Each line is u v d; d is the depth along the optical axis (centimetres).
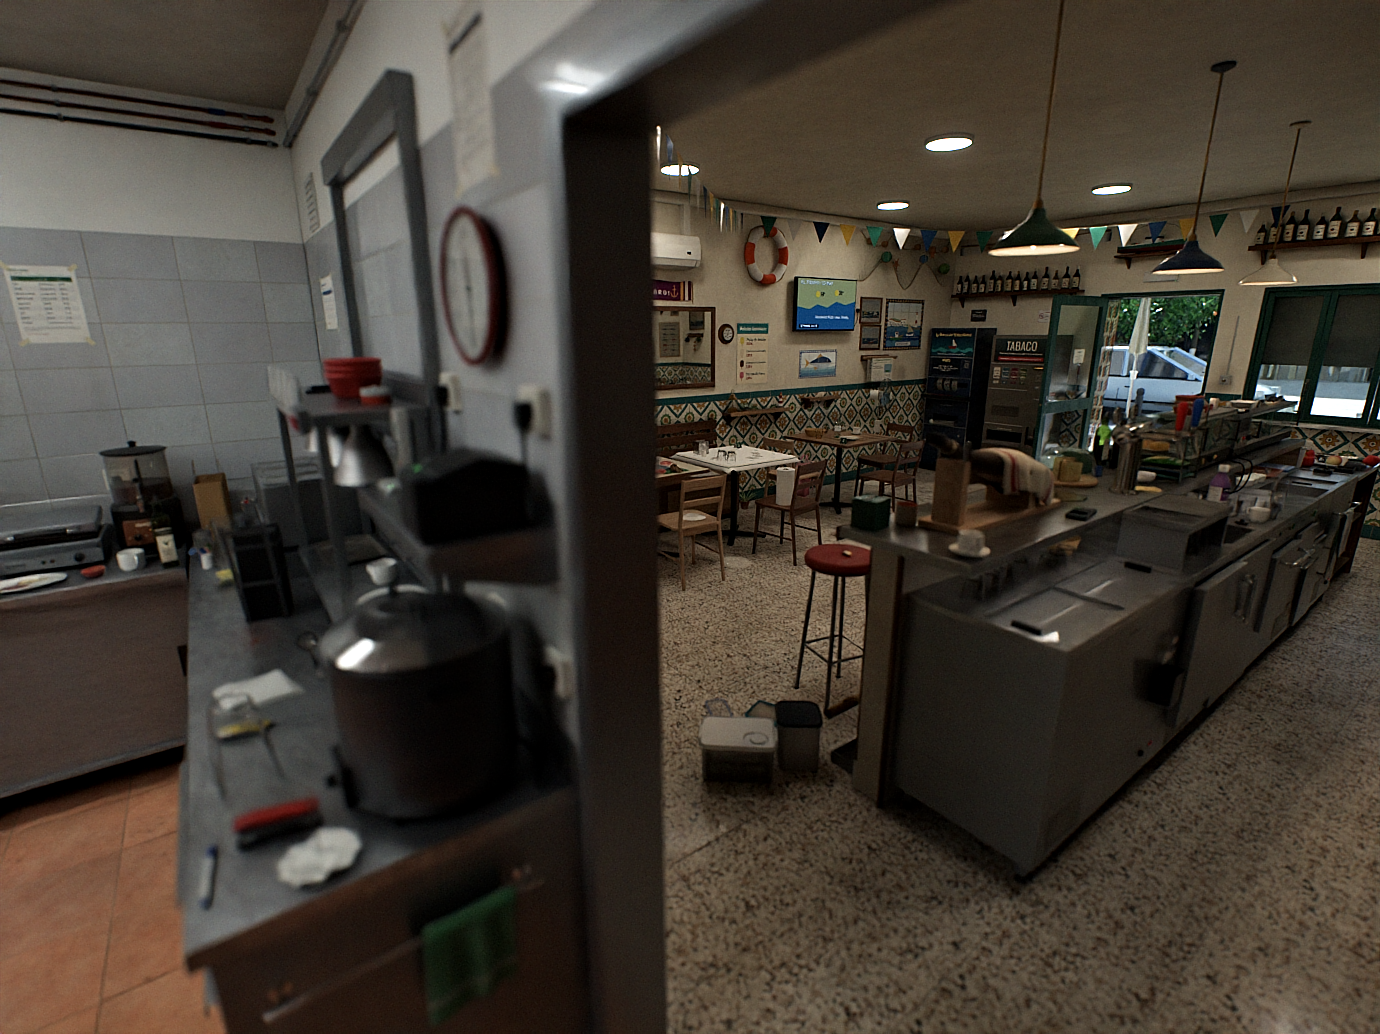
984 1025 171.6
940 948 193.4
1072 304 665.8
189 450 298.0
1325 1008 174.4
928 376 836.1
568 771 131.7
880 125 385.1
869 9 63.3
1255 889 212.4
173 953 192.6
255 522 278.2
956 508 231.8
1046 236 222.8
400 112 145.5
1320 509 360.8
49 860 226.8
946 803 230.5
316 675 173.0
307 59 234.1
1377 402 551.9
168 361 286.8
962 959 189.9
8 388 258.9
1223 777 266.0
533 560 118.5
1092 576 245.9
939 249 808.2
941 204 628.6
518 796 127.5
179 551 272.6
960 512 231.6
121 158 264.2
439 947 113.5
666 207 572.5
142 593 250.2
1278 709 313.3
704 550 548.0
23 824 243.6
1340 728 297.7
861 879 218.3
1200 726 301.0
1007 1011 175.1
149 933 199.1
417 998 119.8
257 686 166.5
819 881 217.6
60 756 245.6
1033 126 387.3
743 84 82.6
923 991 180.7
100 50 226.9
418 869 114.3
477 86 117.2
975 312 822.5
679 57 74.3
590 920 137.6
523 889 122.9
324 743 144.2
